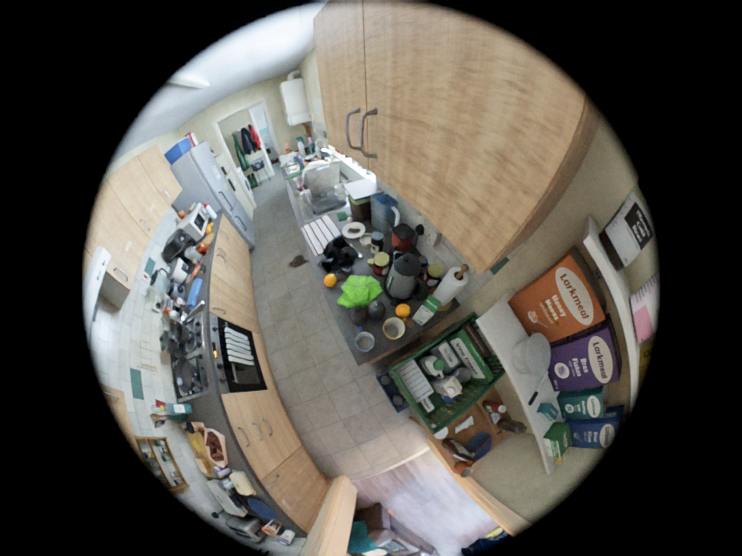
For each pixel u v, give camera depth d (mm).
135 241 319
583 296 178
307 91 1071
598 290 153
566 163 63
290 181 1478
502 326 403
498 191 160
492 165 145
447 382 594
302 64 691
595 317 145
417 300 749
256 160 2870
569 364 223
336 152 1471
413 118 199
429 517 526
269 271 2026
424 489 798
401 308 742
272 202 2839
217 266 1150
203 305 821
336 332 1653
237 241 1729
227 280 1263
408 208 859
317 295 1850
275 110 1479
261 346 1413
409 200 354
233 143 2198
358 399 1342
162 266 764
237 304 1304
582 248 187
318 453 1052
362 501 745
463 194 217
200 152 821
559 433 149
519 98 51
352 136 408
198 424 404
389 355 1538
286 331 1653
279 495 360
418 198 322
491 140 123
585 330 189
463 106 117
